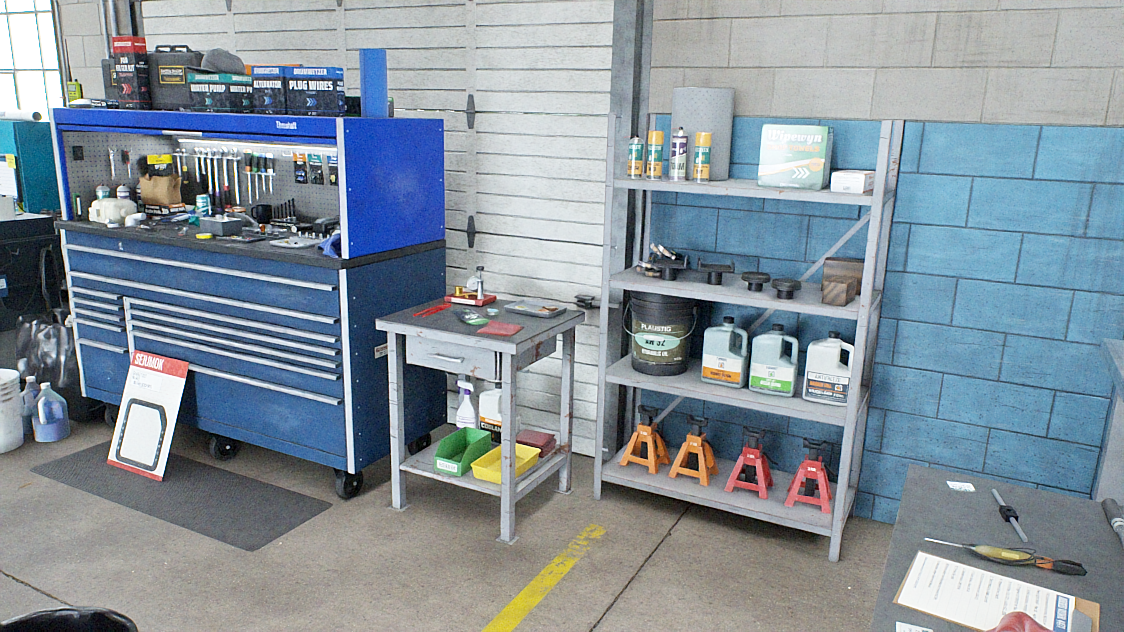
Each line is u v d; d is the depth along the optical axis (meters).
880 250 3.364
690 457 3.677
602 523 3.525
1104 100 2.908
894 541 1.708
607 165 3.355
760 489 3.495
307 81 3.342
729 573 3.167
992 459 3.339
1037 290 3.134
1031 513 1.848
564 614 2.880
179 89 3.817
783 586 3.089
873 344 3.457
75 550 3.201
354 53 4.327
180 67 3.783
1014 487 1.978
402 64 4.201
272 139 3.346
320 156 4.011
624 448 3.975
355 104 3.579
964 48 3.074
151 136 4.443
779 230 3.542
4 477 3.797
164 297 3.851
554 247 4.015
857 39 3.238
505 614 2.870
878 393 3.495
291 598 2.929
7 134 5.433
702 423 3.616
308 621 2.801
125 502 3.582
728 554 3.304
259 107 3.538
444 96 4.124
